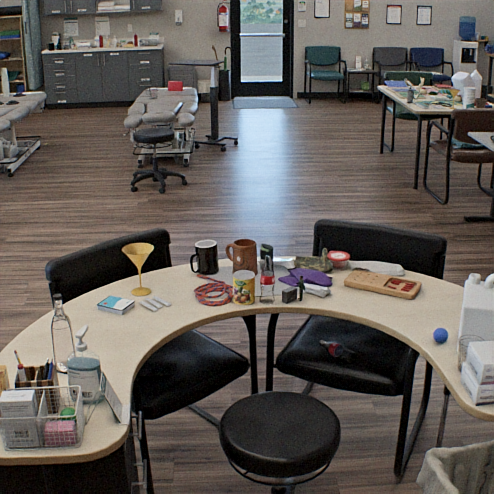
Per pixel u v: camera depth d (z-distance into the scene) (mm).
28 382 1754
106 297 2477
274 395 2230
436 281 2592
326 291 2501
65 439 1660
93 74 10106
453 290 2515
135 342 2170
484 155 5685
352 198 6009
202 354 2624
